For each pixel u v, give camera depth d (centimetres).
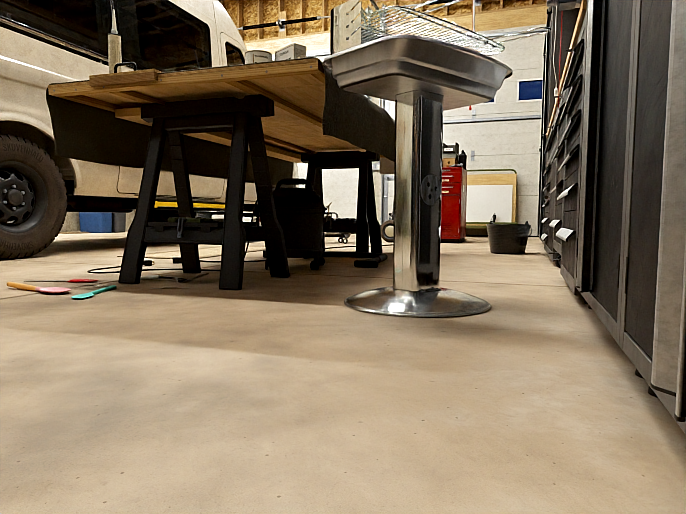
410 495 50.3
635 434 64.9
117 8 388.3
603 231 107.9
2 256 307.6
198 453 59.0
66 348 105.2
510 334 120.4
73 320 133.3
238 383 83.8
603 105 114.1
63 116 212.3
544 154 404.8
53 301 162.5
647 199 70.1
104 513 47.0
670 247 50.1
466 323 132.6
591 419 69.7
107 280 216.1
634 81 80.6
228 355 100.7
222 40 526.1
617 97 96.5
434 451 59.9
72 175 361.6
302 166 866.8
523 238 385.1
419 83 143.2
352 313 145.4
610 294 96.7
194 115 210.1
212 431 65.0
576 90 178.9
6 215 311.1
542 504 48.9
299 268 271.5
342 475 54.2
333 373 89.5
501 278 232.1
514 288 199.3
